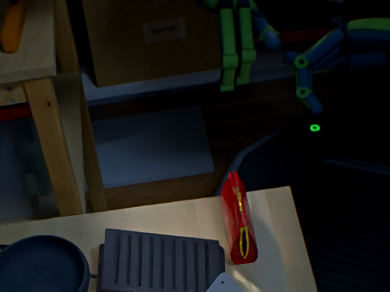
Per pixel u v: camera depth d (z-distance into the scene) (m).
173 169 2.129
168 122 2.240
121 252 0.976
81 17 2.008
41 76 1.114
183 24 1.725
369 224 1.620
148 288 0.947
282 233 1.024
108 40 1.744
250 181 1.735
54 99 1.165
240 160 1.777
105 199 1.957
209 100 2.299
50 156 1.231
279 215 1.042
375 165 1.691
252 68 1.802
